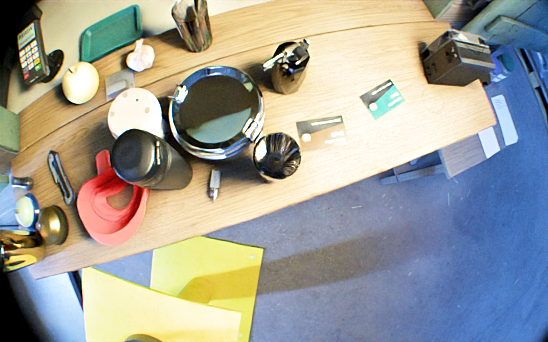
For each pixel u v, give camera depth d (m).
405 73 0.536
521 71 1.834
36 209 0.395
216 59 0.496
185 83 0.390
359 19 0.543
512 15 0.433
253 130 0.393
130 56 0.435
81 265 0.406
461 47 0.428
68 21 0.506
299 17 0.526
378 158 0.502
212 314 0.591
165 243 0.438
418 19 0.567
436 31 0.569
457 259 1.501
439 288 1.461
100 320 0.541
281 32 0.516
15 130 0.397
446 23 0.580
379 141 0.507
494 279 1.518
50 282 1.096
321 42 0.522
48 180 0.417
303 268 1.394
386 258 1.450
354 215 1.462
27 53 0.367
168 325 0.571
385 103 0.519
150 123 0.345
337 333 1.360
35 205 0.395
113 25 0.518
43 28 0.493
